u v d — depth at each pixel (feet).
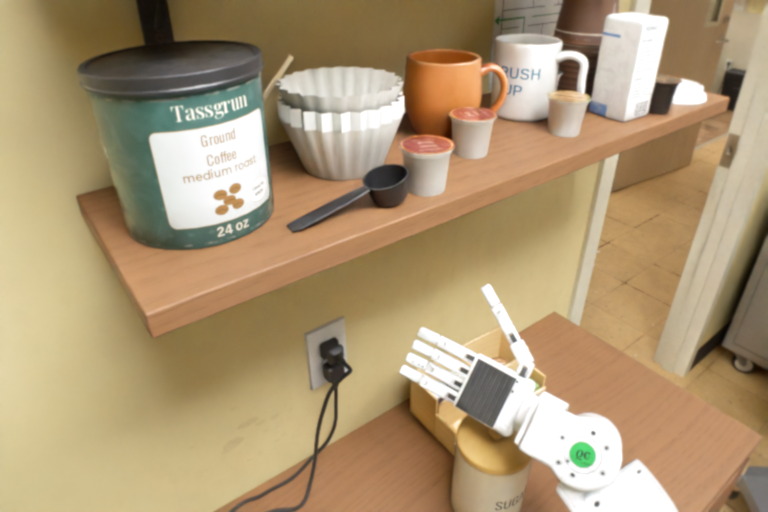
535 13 2.617
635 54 2.087
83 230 1.750
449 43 2.370
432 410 3.005
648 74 2.179
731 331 7.259
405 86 2.004
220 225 1.371
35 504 2.056
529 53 2.082
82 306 1.854
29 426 1.910
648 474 2.043
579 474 1.966
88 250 1.787
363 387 3.040
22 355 1.791
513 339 2.342
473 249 3.128
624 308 8.869
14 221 1.608
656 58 2.164
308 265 1.380
